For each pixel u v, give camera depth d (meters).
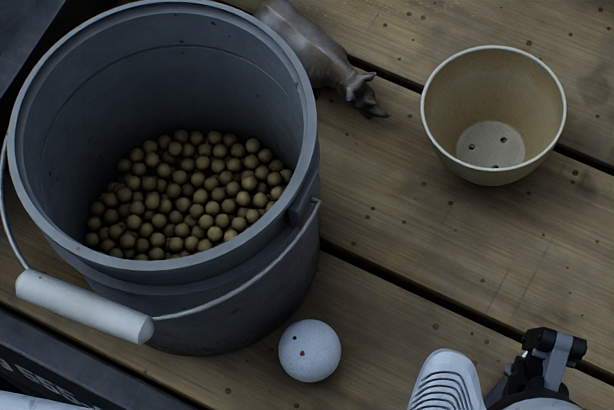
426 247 1.037
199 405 1.008
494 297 1.016
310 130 0.875
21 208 1.078
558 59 1.096
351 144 1.078
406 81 1.103
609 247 1.025
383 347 1.007
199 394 1.003
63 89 0.939
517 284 1.019
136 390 1.010
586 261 1.022
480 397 0.712
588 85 1.084
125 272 0.872
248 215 1.024
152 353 1.019
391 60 1.108
